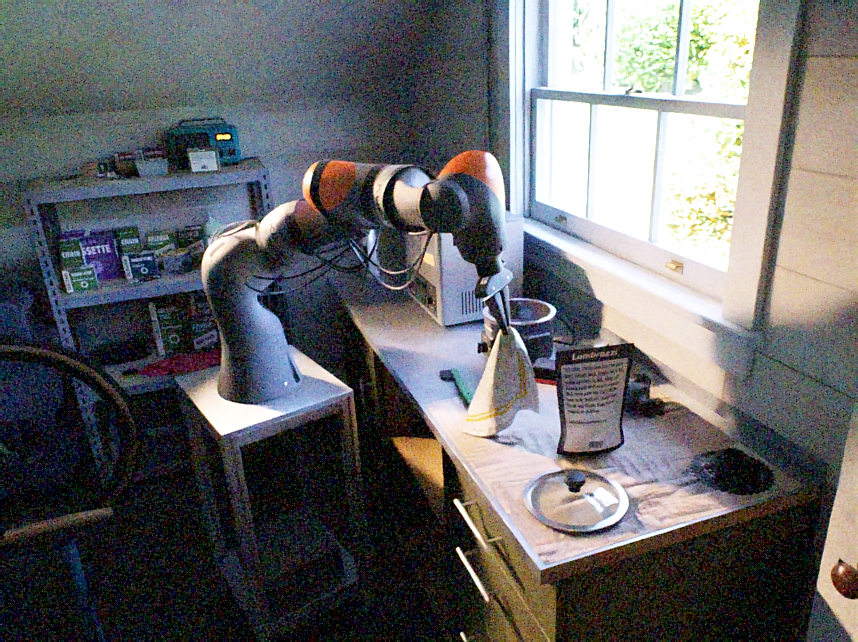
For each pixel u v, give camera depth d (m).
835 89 1.126
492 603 1.478
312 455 3.164
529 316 1.888
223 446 1.765
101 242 2.733
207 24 2.528
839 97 1.122
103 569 2.519
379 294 2.386
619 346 1.342
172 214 2.992
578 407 1.359
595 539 1.167
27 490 2.835
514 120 2.213
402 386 1.767
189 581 2.440
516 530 1.199
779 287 1.308
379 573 2.431
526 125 2.214
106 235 2.741
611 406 1.370
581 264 1.894
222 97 2.873
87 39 2.446
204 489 2.201
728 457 1.301
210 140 2.729
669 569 1.218
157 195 2.945
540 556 1.135
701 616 1.297
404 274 2.583
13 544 2.153
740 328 1.387
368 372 2.319
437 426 1.540
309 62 2.831
